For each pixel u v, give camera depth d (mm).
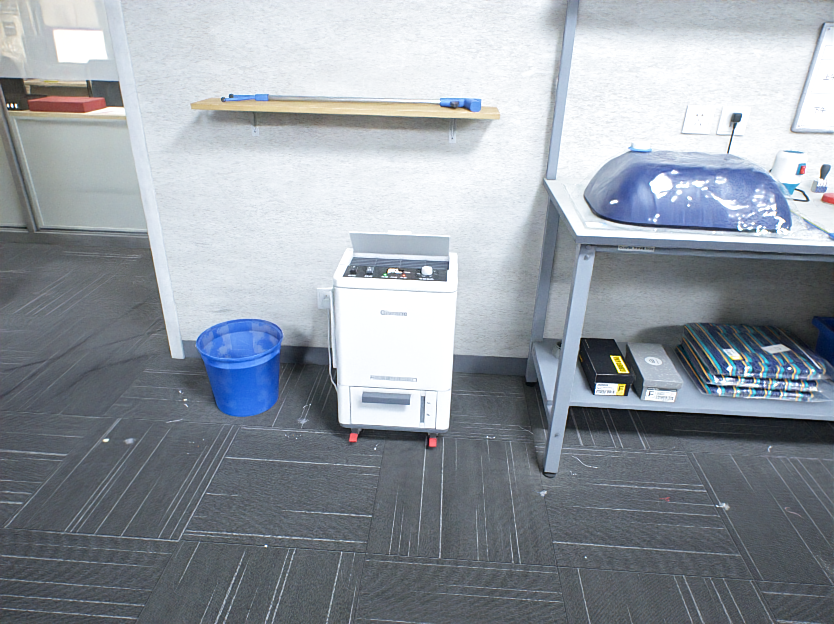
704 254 1445
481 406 2118
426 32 1790
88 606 1360
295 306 2246
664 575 1475
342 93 1886
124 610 1353
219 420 2008
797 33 1726
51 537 1538
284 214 2083
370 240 1767
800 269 2048
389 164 1978
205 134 1974
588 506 1683
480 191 1999
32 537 1537
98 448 1862
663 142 1888
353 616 1352
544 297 2074
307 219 2085
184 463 1808
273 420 2015
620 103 1844
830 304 2099
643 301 2142
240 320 2135
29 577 1427
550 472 1779
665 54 1774
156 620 1332
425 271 1664
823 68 1752
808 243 1384
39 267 3204
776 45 1744
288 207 2070
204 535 1556
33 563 1464
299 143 1967
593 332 2212
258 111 1765
